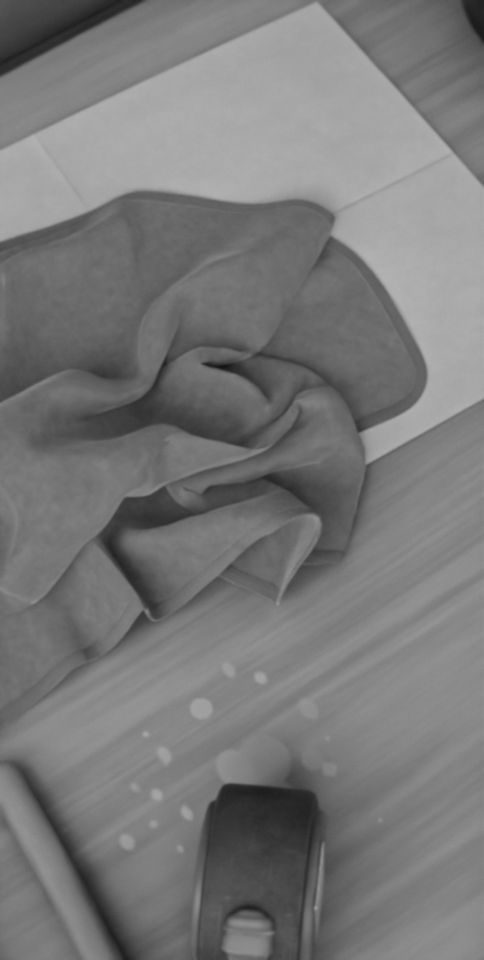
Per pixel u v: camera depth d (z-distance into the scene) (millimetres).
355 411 674
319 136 742
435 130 744
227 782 607
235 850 527
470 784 603
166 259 712
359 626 634
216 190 730
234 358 671
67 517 611
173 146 743
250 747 613
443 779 604
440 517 654
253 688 624
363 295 700
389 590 640
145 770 611
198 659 630
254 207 720
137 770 611
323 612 637
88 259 696
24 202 732
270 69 762
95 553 629
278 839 529
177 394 669
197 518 623
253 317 682
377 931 579
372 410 674
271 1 785
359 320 693
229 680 626
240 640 633
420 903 583
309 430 651
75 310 697
